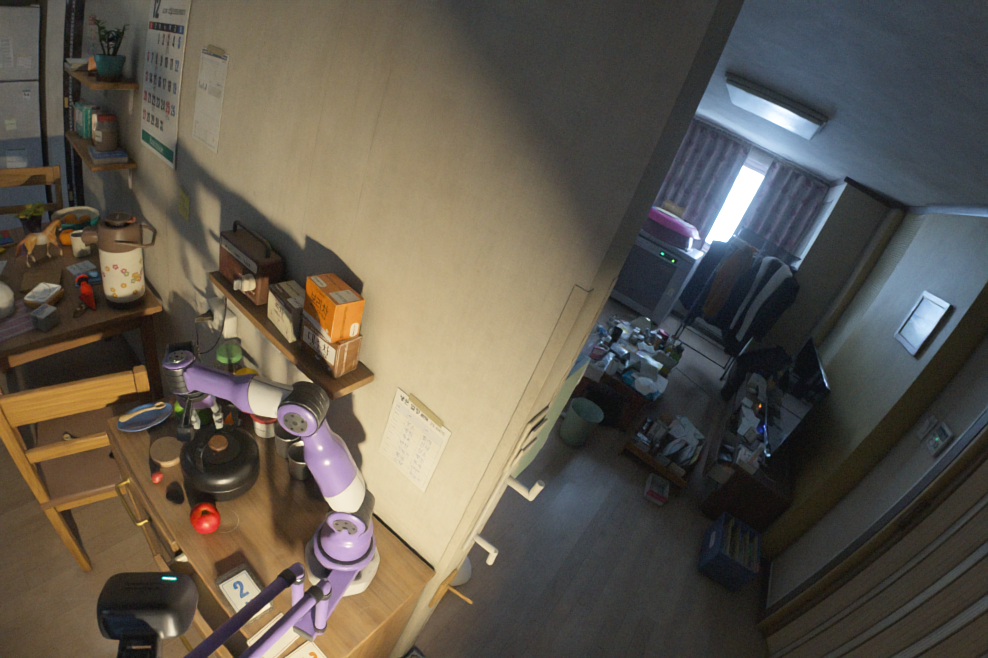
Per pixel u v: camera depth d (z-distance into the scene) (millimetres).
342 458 634
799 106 1888
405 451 823
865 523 1564
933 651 857
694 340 4888
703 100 3242
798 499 2088
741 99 2264
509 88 496
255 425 1000
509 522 2033
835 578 1569
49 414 818
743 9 1155
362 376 789
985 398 1173
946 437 1291
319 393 598
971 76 686
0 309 990
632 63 410
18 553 1067
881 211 2956
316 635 639
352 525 684
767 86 1909
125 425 875
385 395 807
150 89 1074
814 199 3998
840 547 1641
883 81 1059
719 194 4532
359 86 623
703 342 4944
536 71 471
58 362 1778
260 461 963
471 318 639
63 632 966
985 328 1314
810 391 2198
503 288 593
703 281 4106
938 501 1221
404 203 644
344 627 728
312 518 895
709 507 2430
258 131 804
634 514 2320
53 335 1070
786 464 2442
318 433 602
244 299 857
